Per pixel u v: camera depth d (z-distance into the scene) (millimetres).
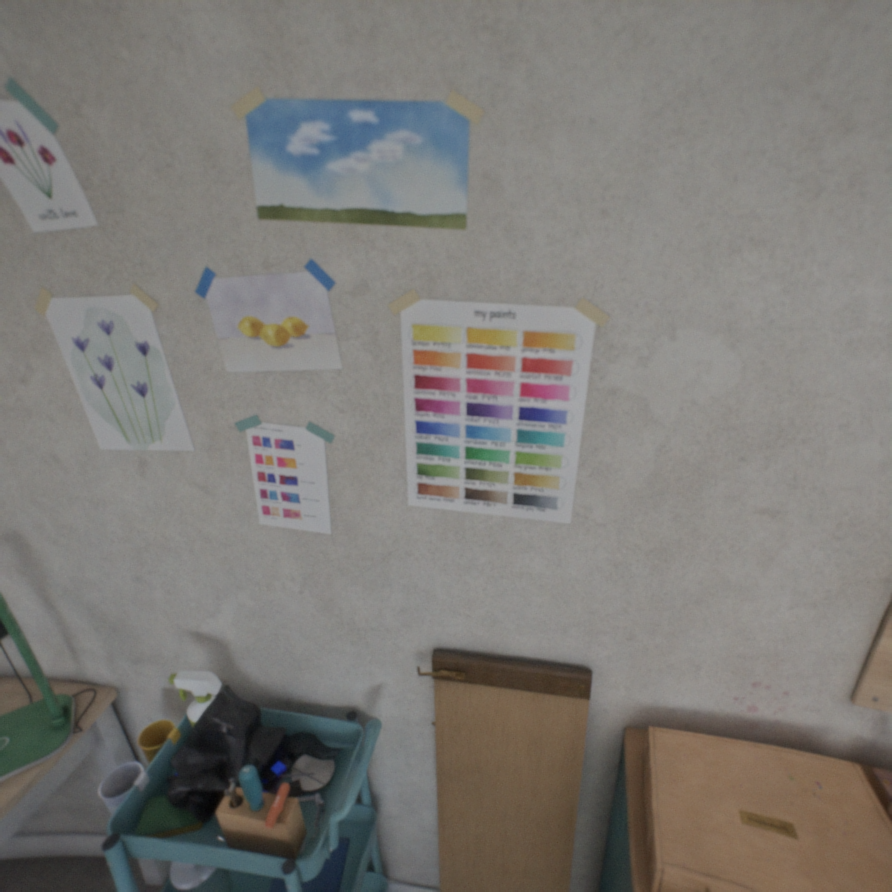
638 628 1061
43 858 1862
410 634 1175
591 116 705
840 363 784
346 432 980
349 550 1101
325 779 1231
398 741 1343
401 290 849
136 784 1158
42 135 841
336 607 1178
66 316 973
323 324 895
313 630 1221
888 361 772
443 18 686
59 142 841
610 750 1227
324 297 875
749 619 1007
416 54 708
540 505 976
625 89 685
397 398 932
